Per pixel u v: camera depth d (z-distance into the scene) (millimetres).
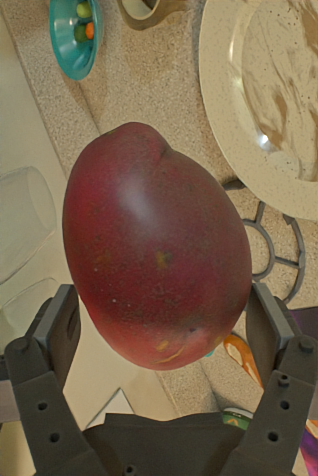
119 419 71
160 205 95
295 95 312
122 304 99
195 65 398
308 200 334
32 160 515
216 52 344
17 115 508
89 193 98
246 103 356
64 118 548
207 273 98
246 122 360
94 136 584
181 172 102
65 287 125
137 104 498
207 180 107
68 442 56
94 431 66
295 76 303
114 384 540
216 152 430
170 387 593
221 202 106
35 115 531
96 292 102
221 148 390
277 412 61
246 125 360
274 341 97
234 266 103
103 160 99
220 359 601
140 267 95
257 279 456
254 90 344
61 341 108
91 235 98
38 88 522
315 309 402
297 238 384
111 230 95
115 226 95
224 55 340
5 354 85
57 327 104
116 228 95
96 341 535
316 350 86
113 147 100
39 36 538
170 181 98
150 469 58
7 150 487
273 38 303
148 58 446
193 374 636
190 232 96
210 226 99
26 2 529
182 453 61
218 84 359
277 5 284
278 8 285
